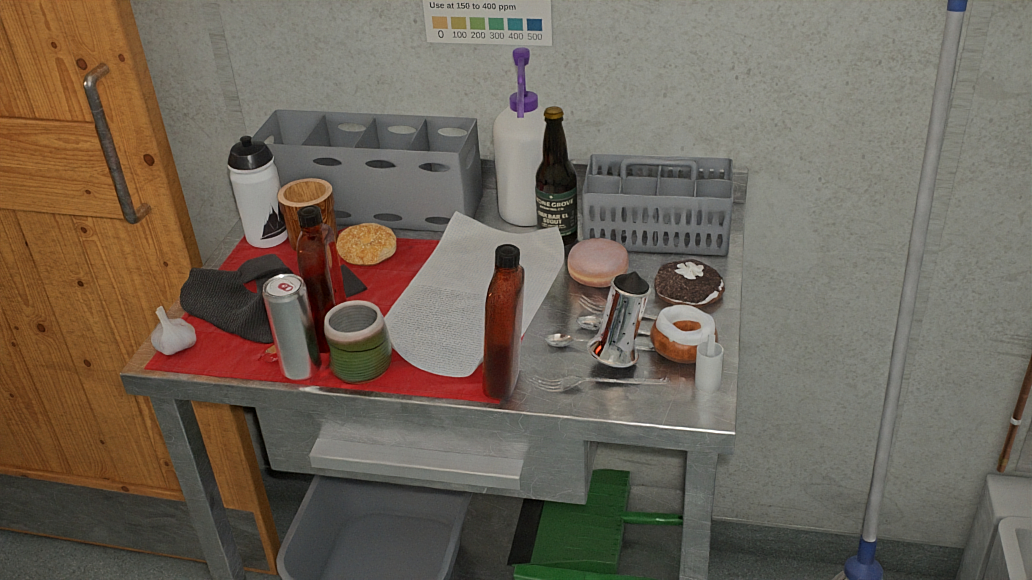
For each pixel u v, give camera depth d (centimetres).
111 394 207.8
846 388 196.3
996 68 155.6
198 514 166.3
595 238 160.3
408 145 179.2
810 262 181.7
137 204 175.2
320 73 178.9
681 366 142.1
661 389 138.5
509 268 128.8
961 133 162.5
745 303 189.5
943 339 185.6
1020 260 173.5
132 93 162.0
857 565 192.1
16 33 161.8
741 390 201.6
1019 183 165.6
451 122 174.9
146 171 170.5
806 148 169.3
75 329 198.9
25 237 187.5
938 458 201.8
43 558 237.7
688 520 144.9
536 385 138.8
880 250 177.6
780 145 169.8
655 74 166.9
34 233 186.4
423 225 173.3
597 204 161.2
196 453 159.3
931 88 159.4
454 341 149.0
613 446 217.1
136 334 195.8
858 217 174.7
